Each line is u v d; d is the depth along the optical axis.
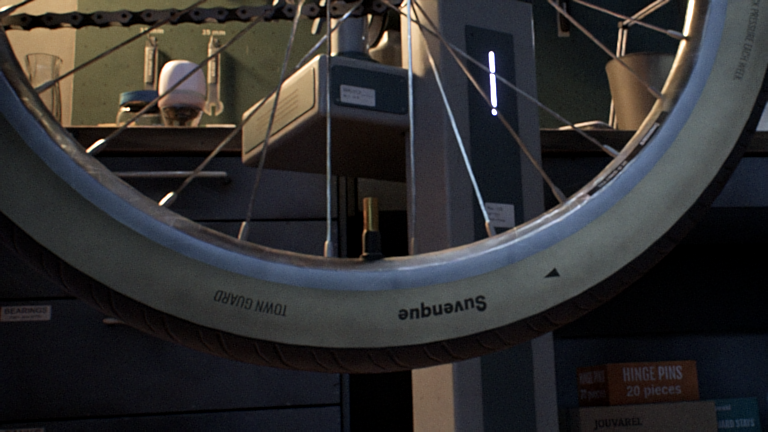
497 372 1.219
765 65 0.533
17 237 0.436
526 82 1.356
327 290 0.461
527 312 0.473
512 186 1.298
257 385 1.622
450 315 0.462
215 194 1.682
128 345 1.595
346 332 0.451
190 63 1.742
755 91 0.528
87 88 2.345
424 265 0.475
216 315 0.441
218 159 1.698
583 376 2.163
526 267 0.480
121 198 0.452
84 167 0.453
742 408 2.253
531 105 1.352
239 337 0.443
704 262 2.519
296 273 0.460
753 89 0.527
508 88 1.332
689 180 0.505
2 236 0.440
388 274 0.469
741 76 0.526
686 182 0.504
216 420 1.596
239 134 1.696
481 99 1.300
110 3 2.406
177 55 2.409
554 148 1.812
